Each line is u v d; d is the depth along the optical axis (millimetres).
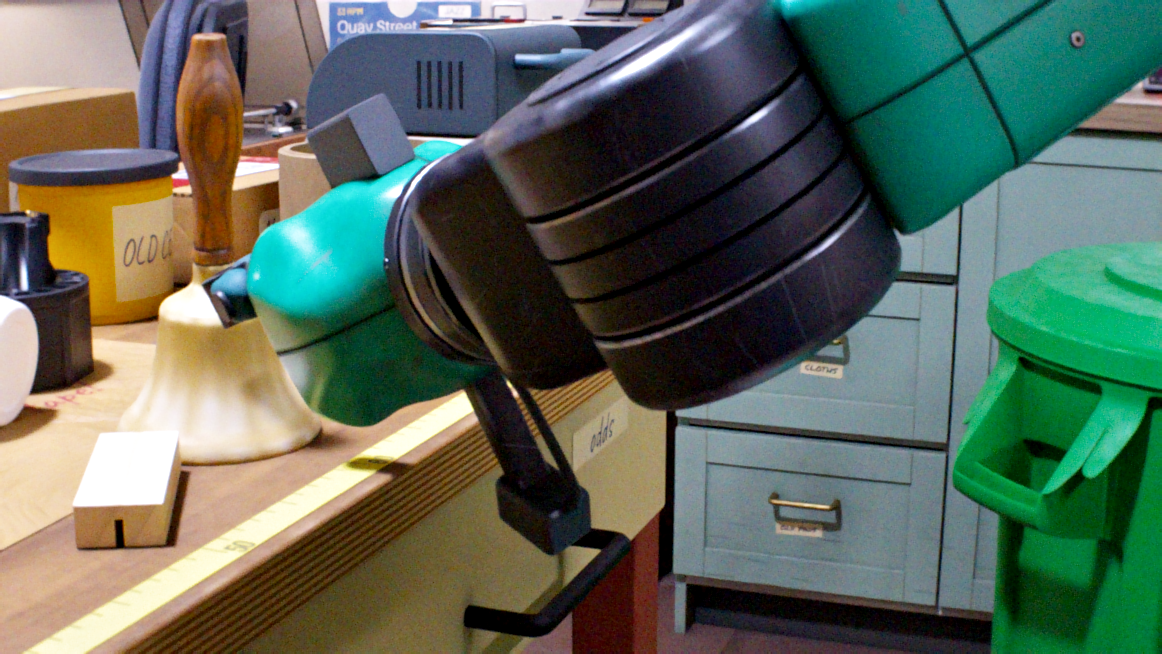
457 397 678
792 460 2336
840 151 329
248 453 587
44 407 656
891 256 333
